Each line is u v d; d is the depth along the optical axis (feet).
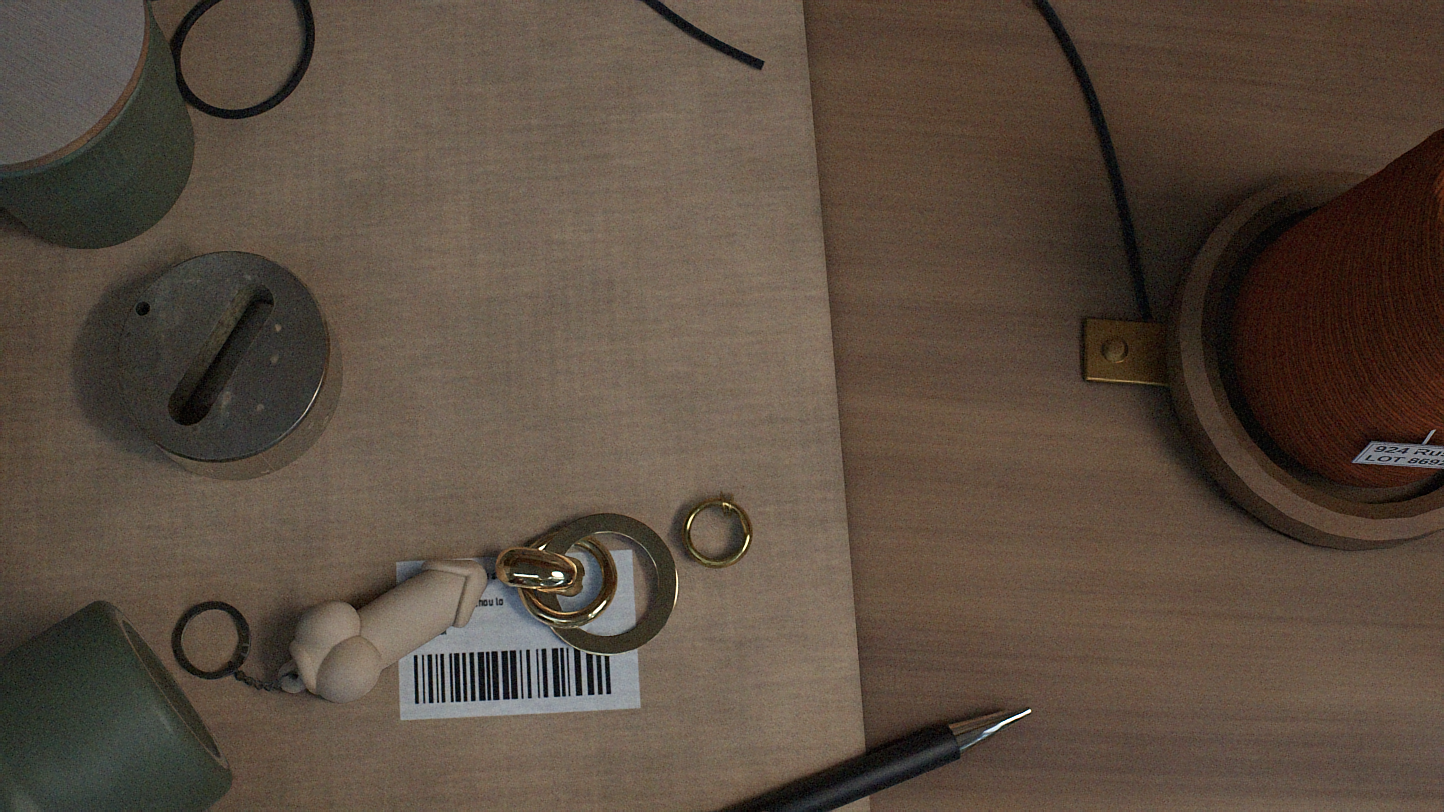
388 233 1.937
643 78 1.997
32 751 1.529
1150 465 1.910
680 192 1.961
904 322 1.945
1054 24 2.041
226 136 1.963
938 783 1.811
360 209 1.944
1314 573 1.883
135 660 1.579
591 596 1.837
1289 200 1.911
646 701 1.809
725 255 1.943
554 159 1.967
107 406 1.874
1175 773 1.821
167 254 1.923
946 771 1.815
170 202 1.911
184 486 1.853
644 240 1.945
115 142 1.695
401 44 2.000
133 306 1.819
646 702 1.809
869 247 1.967
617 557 1.849
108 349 1.891
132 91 1.664
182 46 1.986
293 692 1.780
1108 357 1.924
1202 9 2.065
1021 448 1.911
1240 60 2.048
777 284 1.936
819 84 2.019
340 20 2.006
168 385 1.796
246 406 1.792
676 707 1.809
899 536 1.880
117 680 1.563
